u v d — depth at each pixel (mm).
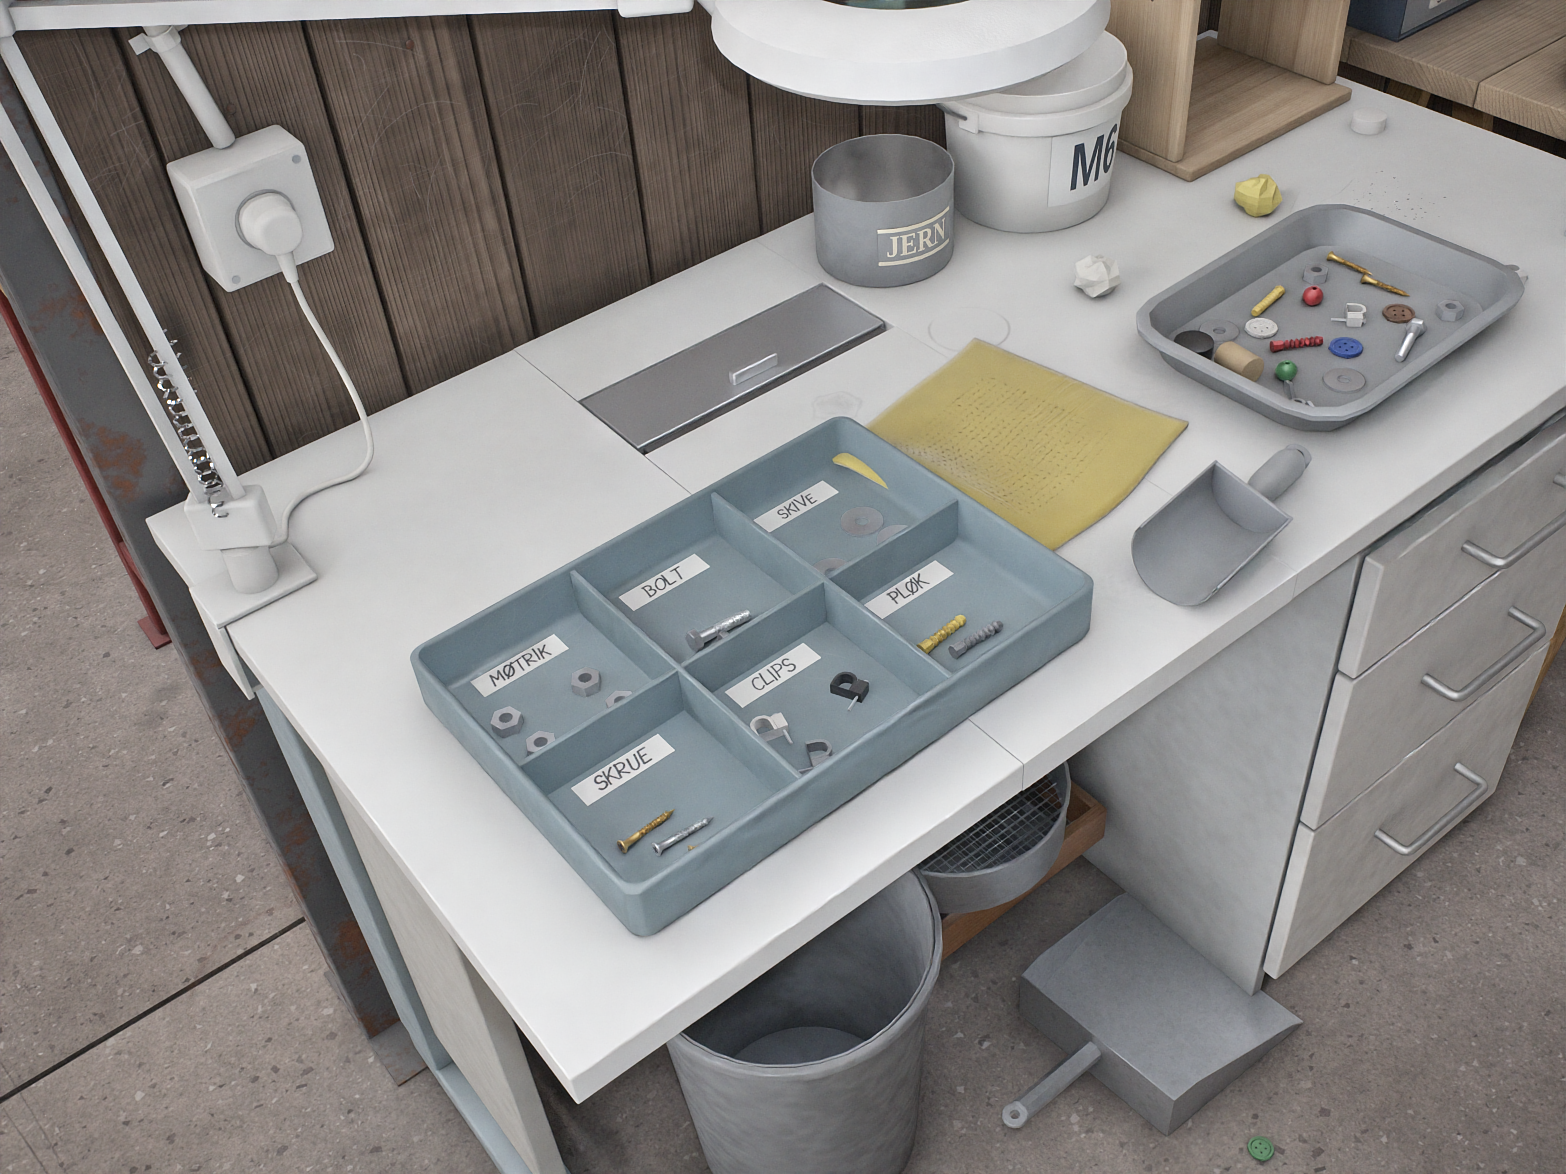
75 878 1850
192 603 1232
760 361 1226
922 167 1349
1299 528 1054
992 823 1638
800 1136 1331
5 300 1781
